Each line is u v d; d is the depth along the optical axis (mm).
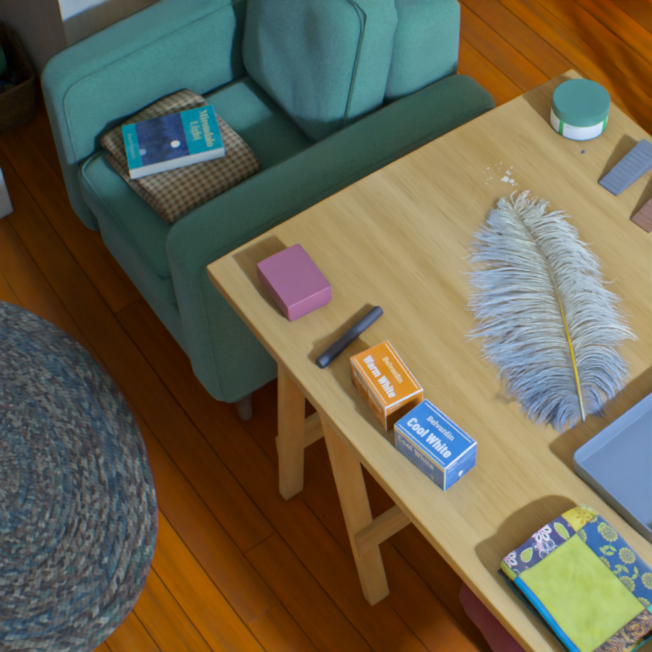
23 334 2808
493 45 3498
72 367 2779
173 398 2777
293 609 2551
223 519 2637
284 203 2345
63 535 2555
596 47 3541
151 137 2517
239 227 2302
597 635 1772
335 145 2431
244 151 2565
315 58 2478
